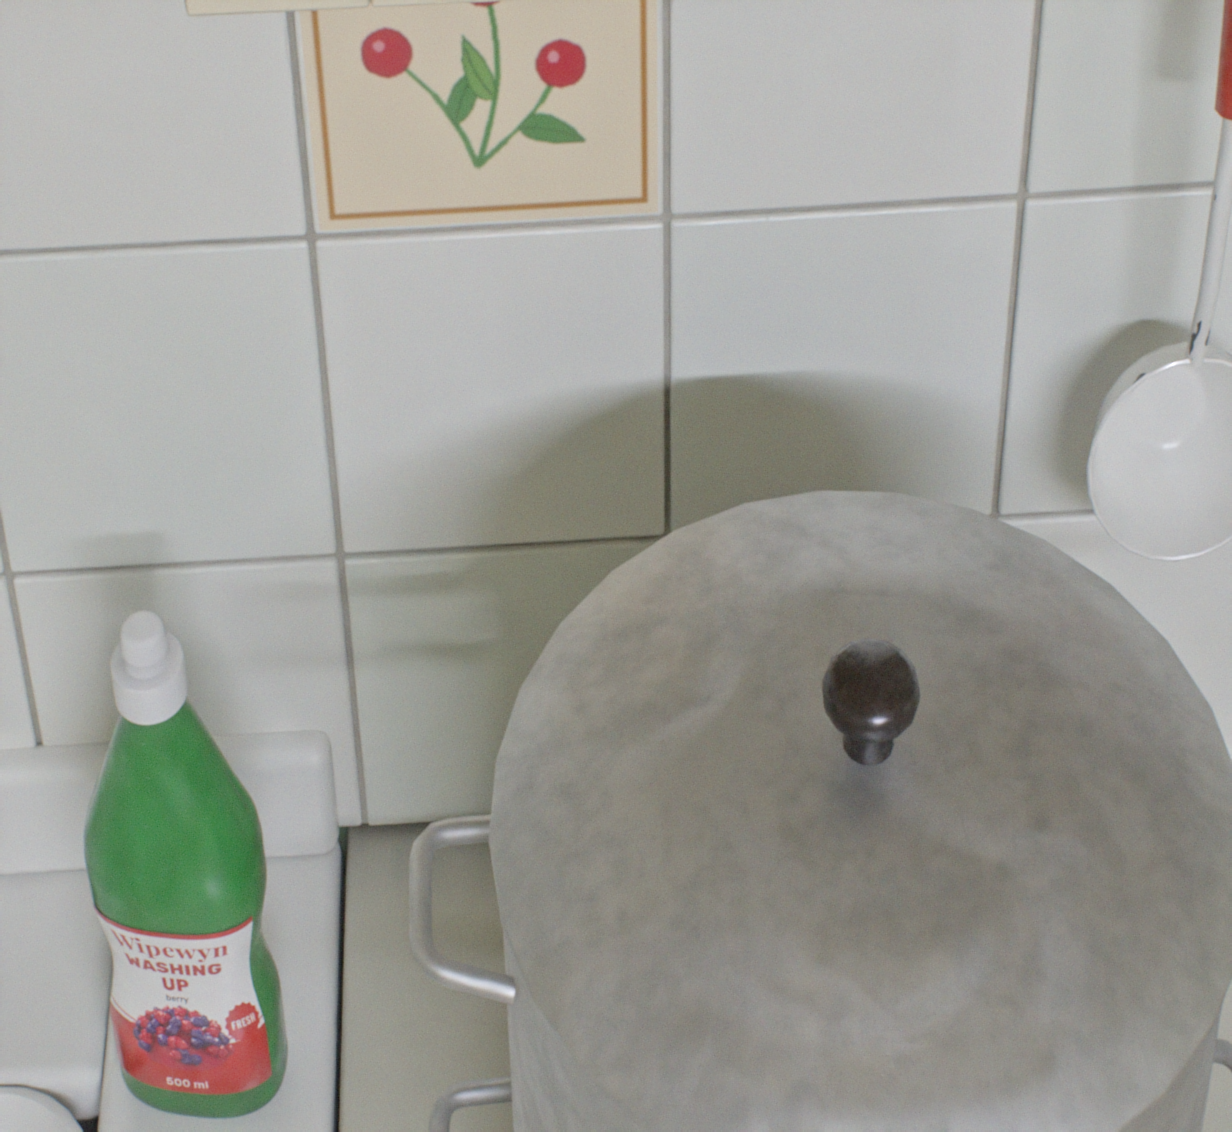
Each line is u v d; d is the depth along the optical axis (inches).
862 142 44.74
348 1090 49.46
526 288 46.04
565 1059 34.72
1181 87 44.47
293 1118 49.12
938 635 37.02
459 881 52.33
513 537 49.09
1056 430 48.32
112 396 46.90
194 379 46.78
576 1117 35.11
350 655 50.69
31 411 47.00
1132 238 46.09
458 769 52.25
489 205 45.05
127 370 46.61
